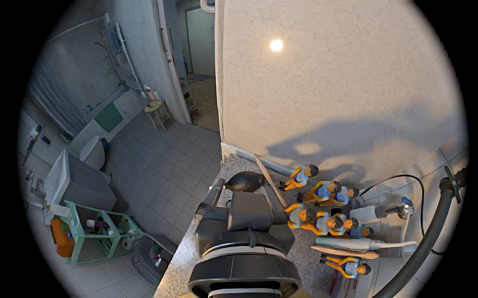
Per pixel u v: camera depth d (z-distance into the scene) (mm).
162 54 720
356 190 160
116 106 1187
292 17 74
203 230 64
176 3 1150
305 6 55
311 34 82
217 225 72
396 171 130
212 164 1292
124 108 1363
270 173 330
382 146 128
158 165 1184
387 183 175
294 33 90
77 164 348
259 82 172
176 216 900
